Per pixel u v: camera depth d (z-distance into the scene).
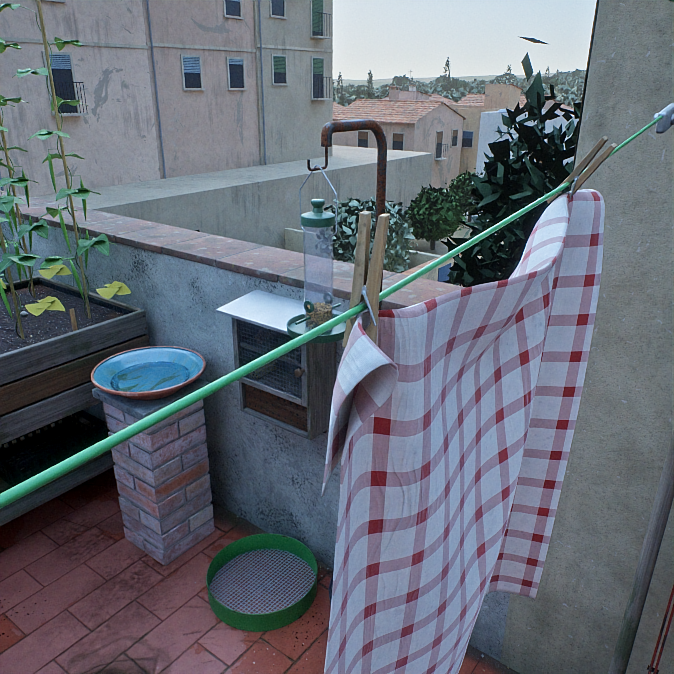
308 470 2.109
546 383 0.633
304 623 1.970
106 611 2.009
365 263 0.311
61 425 2.680
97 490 2.601
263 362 0.264
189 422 2.113
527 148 5.479
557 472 0.680
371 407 0.318
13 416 2.007
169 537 2.168
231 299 2.073
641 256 1.258
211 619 1.982
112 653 1.862
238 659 1.846
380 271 0.312
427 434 0.394
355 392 0.332
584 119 1.242
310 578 2.149
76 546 2.288
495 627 1.813
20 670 1.806
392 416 0.370
